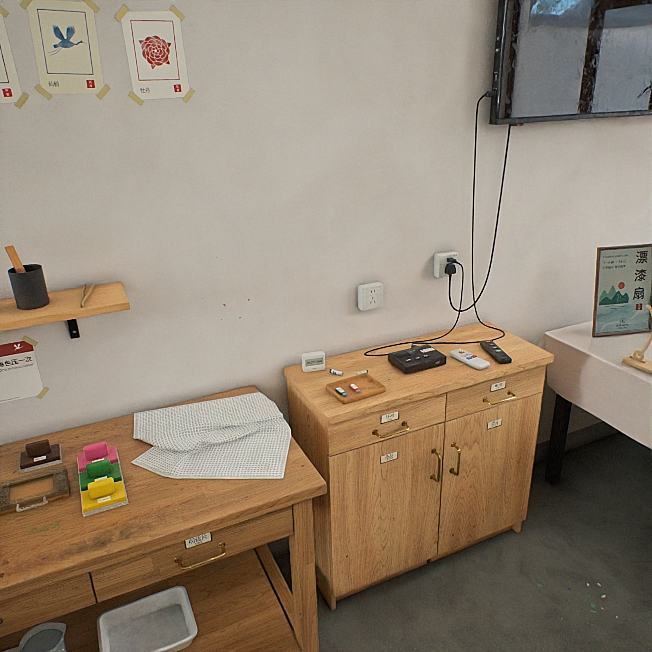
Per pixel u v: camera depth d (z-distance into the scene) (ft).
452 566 7.346
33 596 4.223
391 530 6.646
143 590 6.435
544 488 8.701
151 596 6.134
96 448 5.112
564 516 8.131
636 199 8.203
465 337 7.247
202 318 5.994
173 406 6.117
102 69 4.845
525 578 7.136
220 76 5.263
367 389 6.049
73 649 5.775
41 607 4.283
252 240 5.937
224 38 5.168
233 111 5.417
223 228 5.762
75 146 4.955
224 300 6.031
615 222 8.179
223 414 5.917
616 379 7.052
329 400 5.885
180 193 5.466
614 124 7.533
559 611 6.679
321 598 6.942
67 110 4.838
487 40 6.311
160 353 5.928
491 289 7.598
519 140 6.962
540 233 7.631
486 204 7.079
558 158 7.322
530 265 7.753
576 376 7.629
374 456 6.129
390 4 5.711
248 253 5.967
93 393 5.769
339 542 6.347
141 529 4.409
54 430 5.728
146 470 5.095
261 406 6.045
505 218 7.286
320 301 6.536
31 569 4.067
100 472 4.893
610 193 7.937
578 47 6.605
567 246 7.931
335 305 6.641
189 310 5.903
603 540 7.688
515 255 7.574
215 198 5.625
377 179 6.316
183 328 5.942
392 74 5.972
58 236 5.140
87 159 5.029
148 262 5.559
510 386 6.677
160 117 5.165
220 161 5.524
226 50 5.209
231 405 6.081
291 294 6.346
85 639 5.877
